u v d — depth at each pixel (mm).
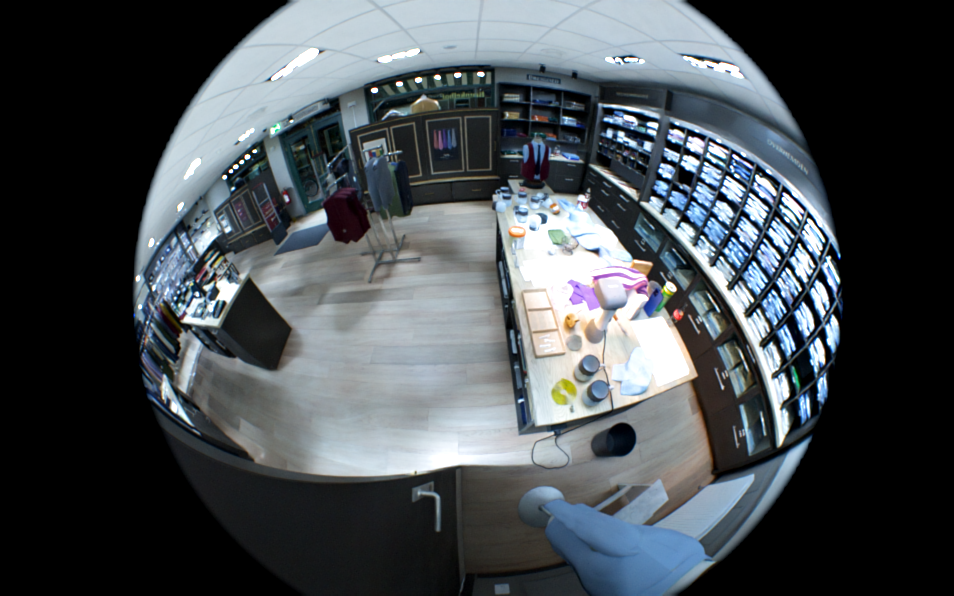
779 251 556
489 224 3307
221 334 974
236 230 3079
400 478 352
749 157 519
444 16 586
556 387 765
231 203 2503
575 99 2980
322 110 2416
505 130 3331
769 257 605
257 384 1410
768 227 576
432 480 569
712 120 725
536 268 1215
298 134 2784
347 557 88
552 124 3458
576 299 1047
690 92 887
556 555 679
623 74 1447
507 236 1436
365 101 2709
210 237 3010
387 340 1941
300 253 3071
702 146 1016
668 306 1894
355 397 1538
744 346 848
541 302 1041
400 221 3490
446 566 393
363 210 1927
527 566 633
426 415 1491
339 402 1486
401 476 382
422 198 3714
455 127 2828
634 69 1113
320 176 2715
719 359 1123
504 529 887
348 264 2745
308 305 2229
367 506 203
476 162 3332
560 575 459
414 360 1812
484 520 943
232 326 1038
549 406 716
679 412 1306
